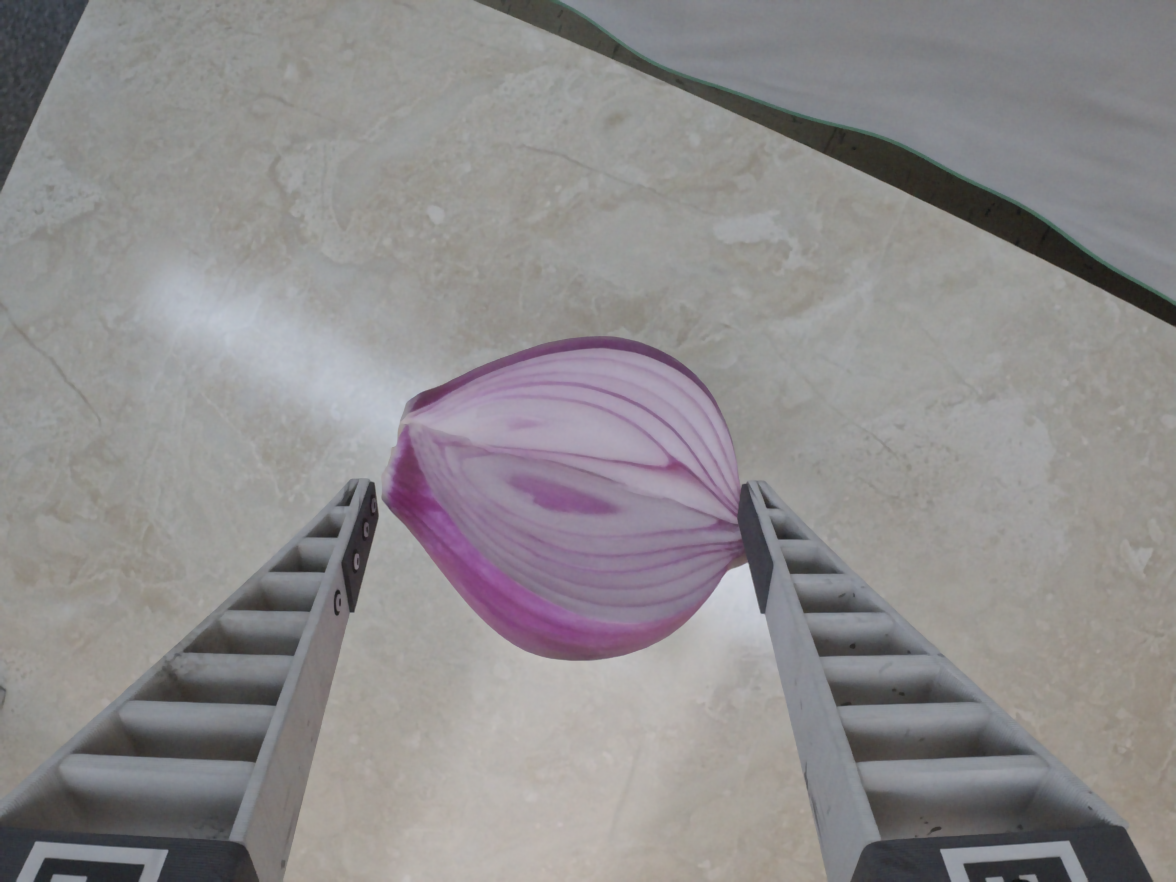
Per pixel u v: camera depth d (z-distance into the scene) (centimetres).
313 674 14.3
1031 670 42.5
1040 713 42.4
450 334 44.9
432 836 45.3
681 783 44.1
